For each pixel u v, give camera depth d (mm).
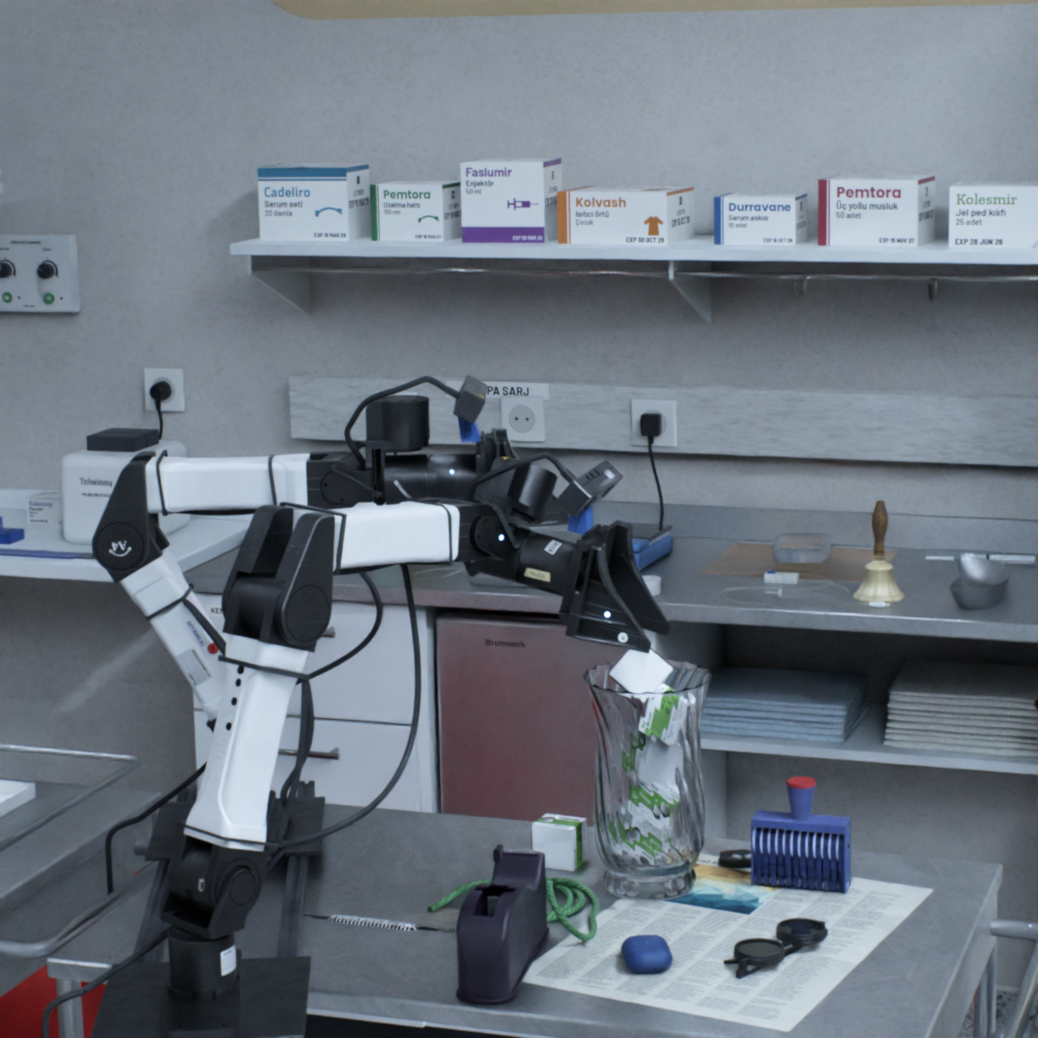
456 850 2788
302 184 4337
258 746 2286
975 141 4138
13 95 4713
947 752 4081
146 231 4677
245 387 4673
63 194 4719
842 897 2613
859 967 2419
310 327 4605
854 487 4323
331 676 4170
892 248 3985
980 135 4134
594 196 4153
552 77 4357
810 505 4356
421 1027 4304
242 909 2273
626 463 4453
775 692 4217
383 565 2454
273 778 4246
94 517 4479
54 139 4703
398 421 2689
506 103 4394
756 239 4095
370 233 4442
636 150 4333
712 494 4411
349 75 4481
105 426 4788
